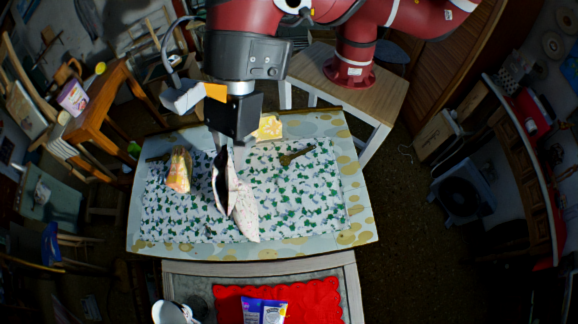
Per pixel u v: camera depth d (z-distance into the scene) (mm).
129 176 802
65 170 1125
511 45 388
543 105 293
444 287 774
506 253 462
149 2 889
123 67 499
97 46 955
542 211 274
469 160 767
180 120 1381
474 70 622
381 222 1018
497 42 417
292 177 415
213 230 356
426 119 1095
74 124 316
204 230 355
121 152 531
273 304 354
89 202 924
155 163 428
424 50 936
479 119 850
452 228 962
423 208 1046
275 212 378
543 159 306
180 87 148
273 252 341
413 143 1266
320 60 671
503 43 404
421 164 1199
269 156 439
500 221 714
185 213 370
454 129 852
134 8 863
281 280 388
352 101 565
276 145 453
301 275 394
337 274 393
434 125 1002
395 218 1025
